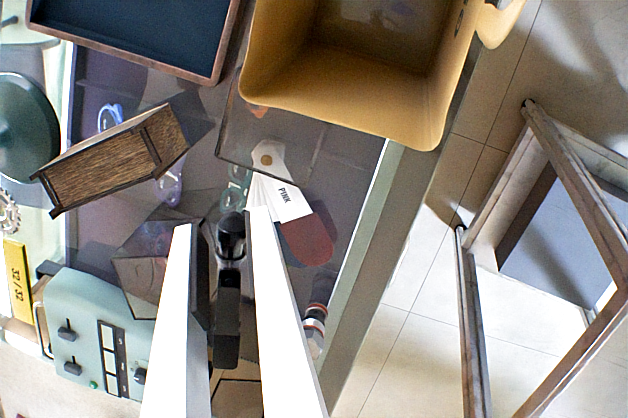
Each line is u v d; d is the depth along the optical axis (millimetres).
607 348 591
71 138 736
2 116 498
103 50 444
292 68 347
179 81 690
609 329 587
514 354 1682
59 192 488
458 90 444
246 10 630
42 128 504
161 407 118
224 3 423
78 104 723
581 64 1210
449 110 454
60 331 565
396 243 528
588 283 1226
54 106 1518
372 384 1847
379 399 1879
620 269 621
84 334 573
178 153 479
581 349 635
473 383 934
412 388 1826
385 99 329
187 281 144
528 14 1179
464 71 435
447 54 320
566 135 1172
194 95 697
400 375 1804
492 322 1633
